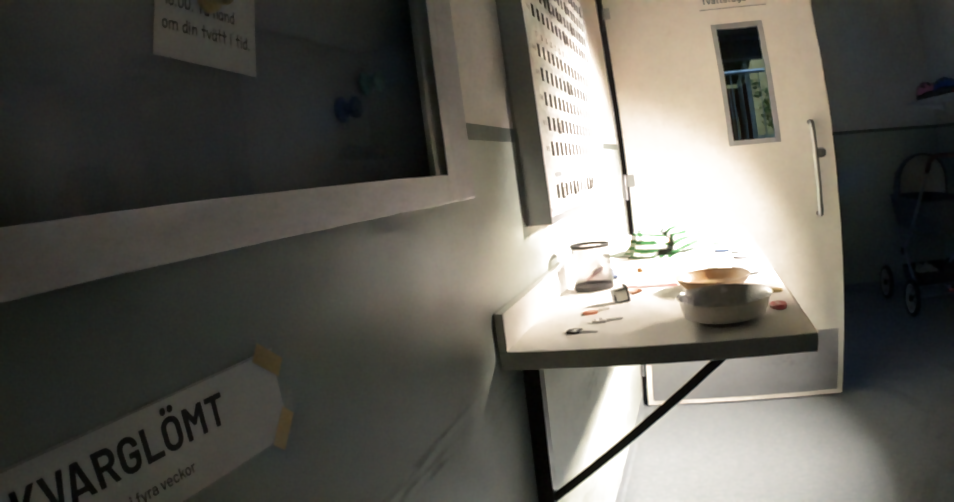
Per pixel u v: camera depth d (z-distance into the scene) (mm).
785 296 988
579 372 1460
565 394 1304
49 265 214
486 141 957
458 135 685
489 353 879
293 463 440
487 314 887
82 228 233
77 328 277
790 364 2531
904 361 2638
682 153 2583
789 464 1967
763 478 1915
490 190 952
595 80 2240
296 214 393
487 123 972
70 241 226
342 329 531
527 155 1107
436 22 652
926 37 3647
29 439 235
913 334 2981
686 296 961
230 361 392
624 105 2638
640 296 1163
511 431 939
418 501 623
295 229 390
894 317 3358
